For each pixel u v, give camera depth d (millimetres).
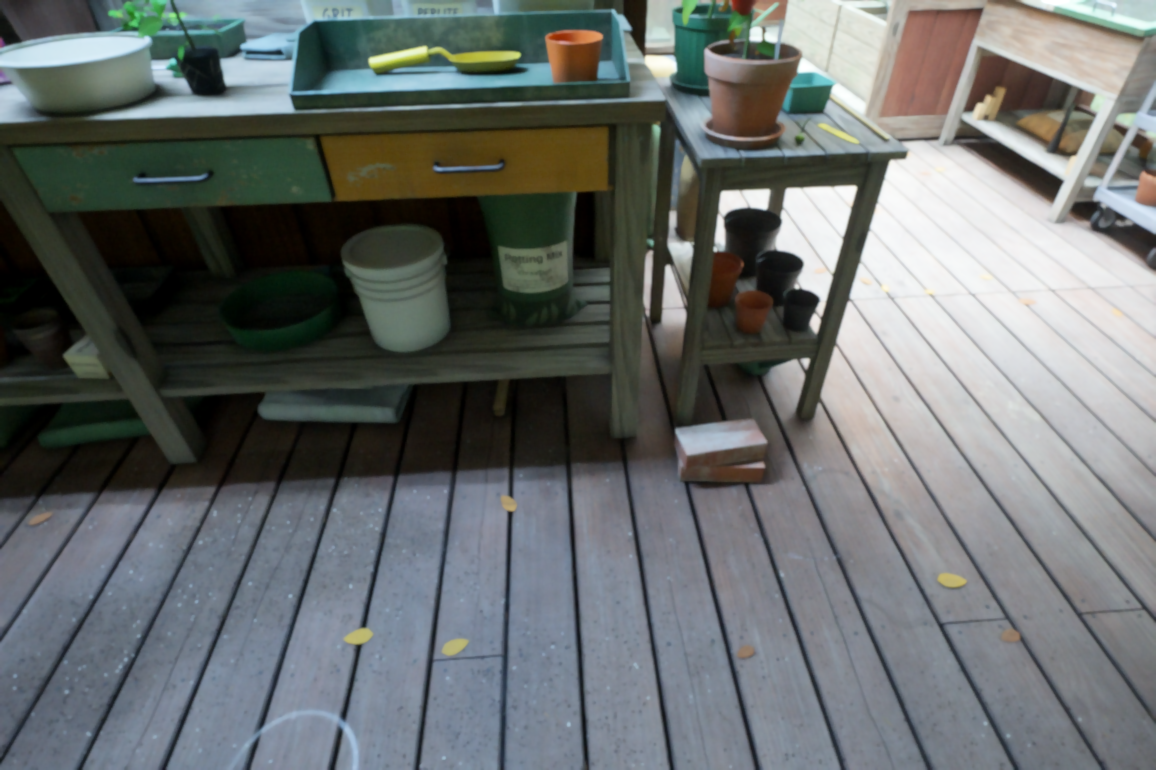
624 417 1628
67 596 1333
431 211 1882
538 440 1676
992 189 2912
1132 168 2655
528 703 1153
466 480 1571
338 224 1887
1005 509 1484
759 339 1555
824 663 1204
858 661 1206
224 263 1844
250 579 1360
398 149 1137
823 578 1346
